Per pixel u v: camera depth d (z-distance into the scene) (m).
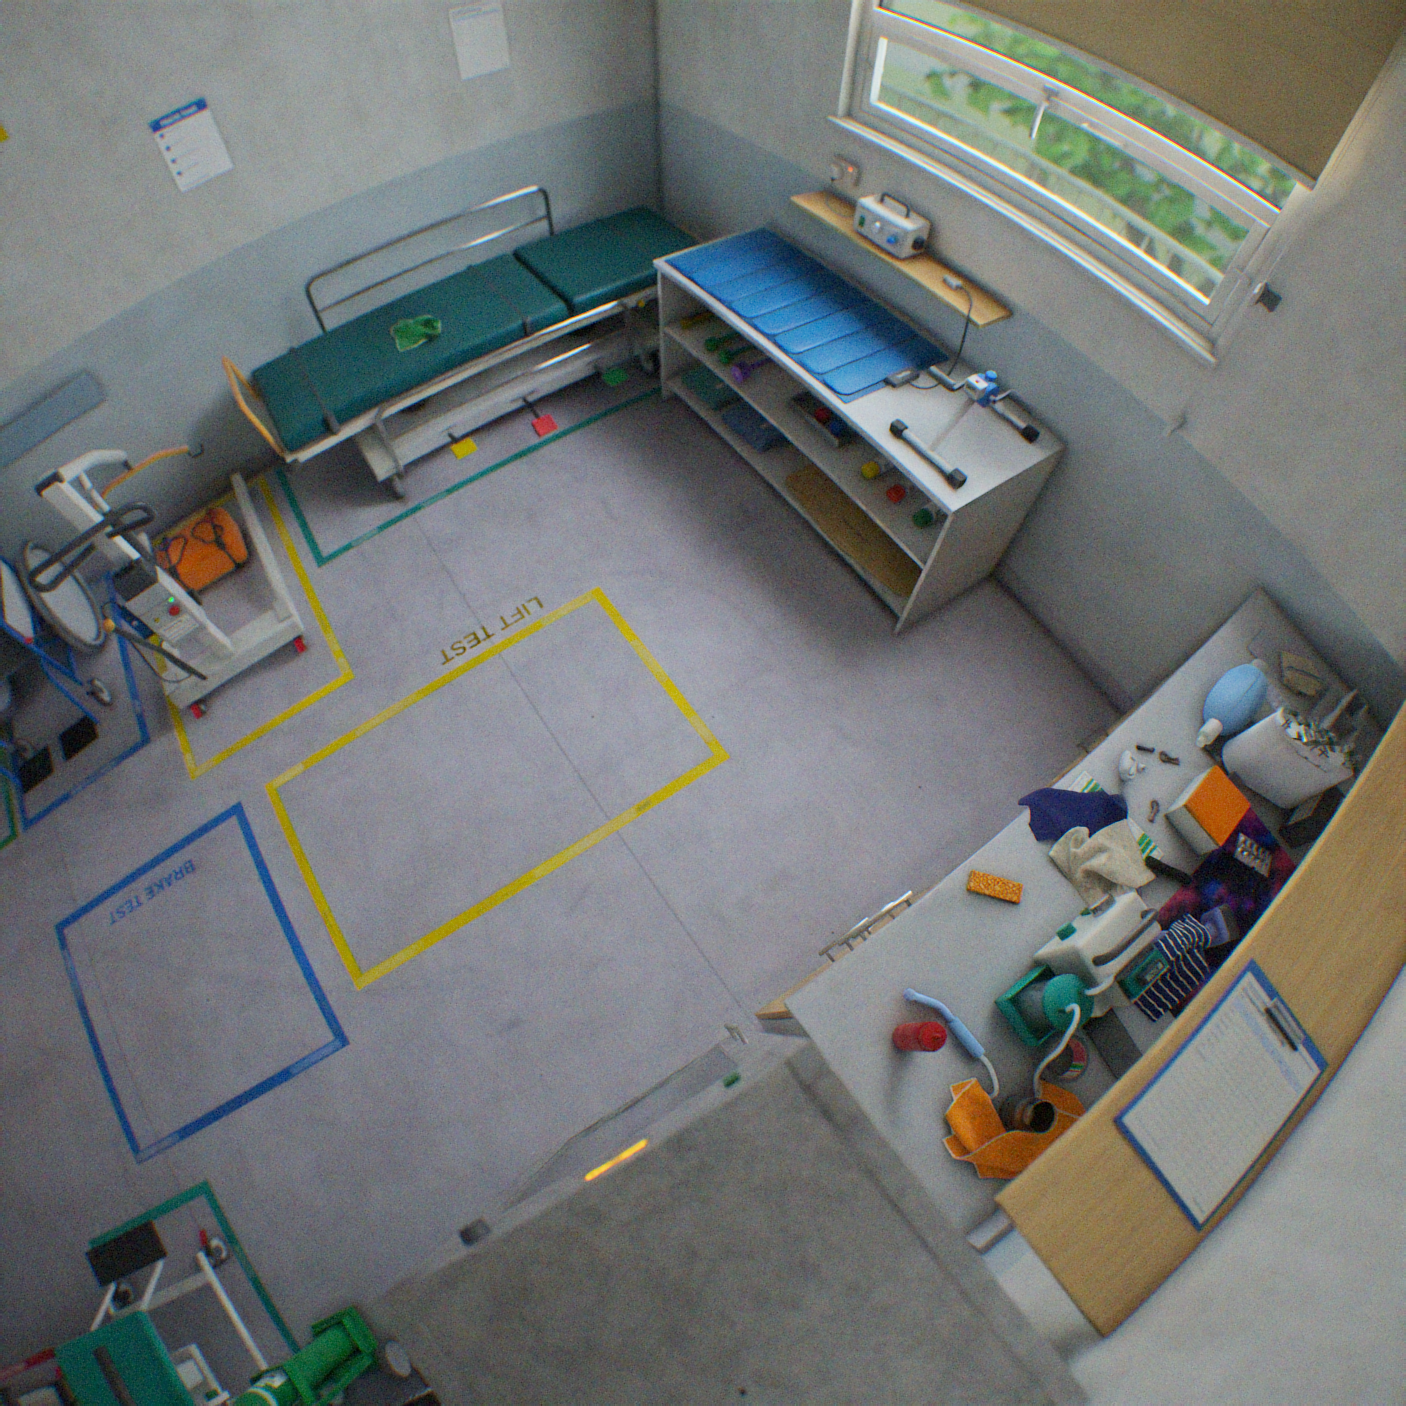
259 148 1.958
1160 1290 0.660
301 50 1.744
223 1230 1.808
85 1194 1.807
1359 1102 0.668
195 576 2.734
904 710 2.568
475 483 3.031
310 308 2.634
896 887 2.307
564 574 2.821
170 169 1.813
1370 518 1.333
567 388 3.275
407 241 2.648
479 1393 0.589
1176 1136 0.747
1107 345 1.773
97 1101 1.956
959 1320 0.619
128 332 2.188
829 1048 1.295
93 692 2.473
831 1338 0.619
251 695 2.620
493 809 2.431
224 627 2.754
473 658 2.670
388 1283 1.777
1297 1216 0.591
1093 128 1.404
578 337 3.062
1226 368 1.489
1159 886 1.402
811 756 2.500
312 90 1.891
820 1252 0.663
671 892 2.313
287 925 2.255
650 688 2.612
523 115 2.433
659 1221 0.681
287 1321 1.694
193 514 3.028
